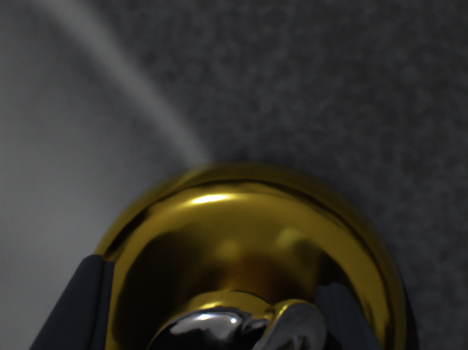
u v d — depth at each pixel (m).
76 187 0.136
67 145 0.135
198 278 0.128
